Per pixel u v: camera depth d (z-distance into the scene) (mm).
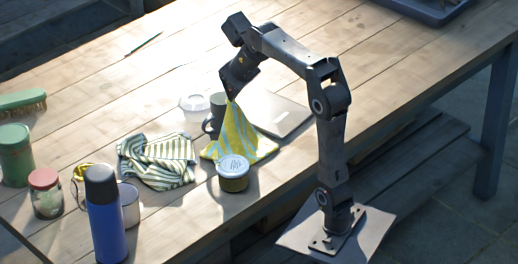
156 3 4643
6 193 2535
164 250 2367
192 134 2715
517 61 3327
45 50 4508
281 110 2775
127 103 2831
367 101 2823
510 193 3707
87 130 2735
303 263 3103
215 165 2611
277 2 3257
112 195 2199
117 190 2214
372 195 3348
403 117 2993
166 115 2784
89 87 2895
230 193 2523
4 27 4173
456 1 3215
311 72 2215
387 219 2508
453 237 3529
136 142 2632
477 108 4122
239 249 3156
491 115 3453
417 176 3421
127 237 2403
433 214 3623
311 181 2782
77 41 4565
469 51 3016
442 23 3110
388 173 3436
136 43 3076
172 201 2504
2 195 2530
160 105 2821
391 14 3189
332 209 2424
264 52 2358
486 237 3526
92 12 4761
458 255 3459
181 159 2596
